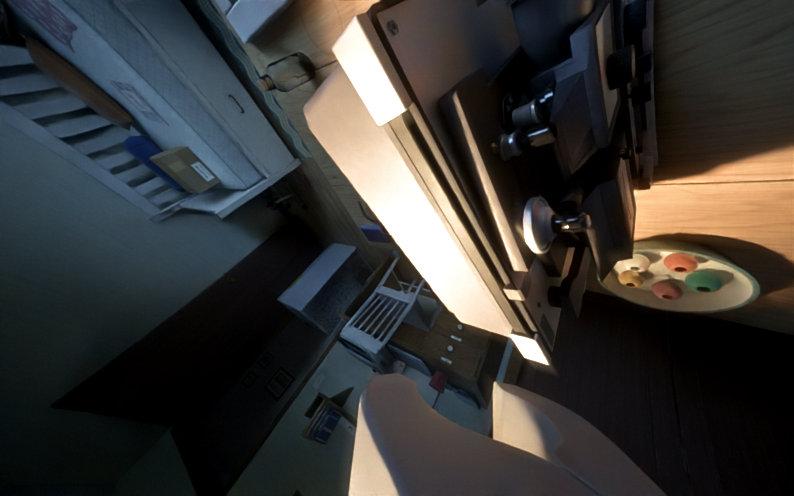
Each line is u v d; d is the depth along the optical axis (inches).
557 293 9.43
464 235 6.87
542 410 4.15
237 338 106.74
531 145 5.81
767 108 9.78
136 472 93.87
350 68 4.90
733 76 9.57
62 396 82.38
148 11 57.46
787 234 11.94
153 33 57.97
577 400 46.62
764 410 41.32
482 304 9.90
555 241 9.34
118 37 55.22
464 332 65.88
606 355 49.94
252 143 72.93
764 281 13.57
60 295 78.53
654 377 45.85
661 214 13.31
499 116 6.72
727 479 38.10
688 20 9.18
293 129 73.88
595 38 5.91
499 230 6.74
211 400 104.90
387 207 8.67
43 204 74.77
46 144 72.91
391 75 4.67
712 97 10.02
